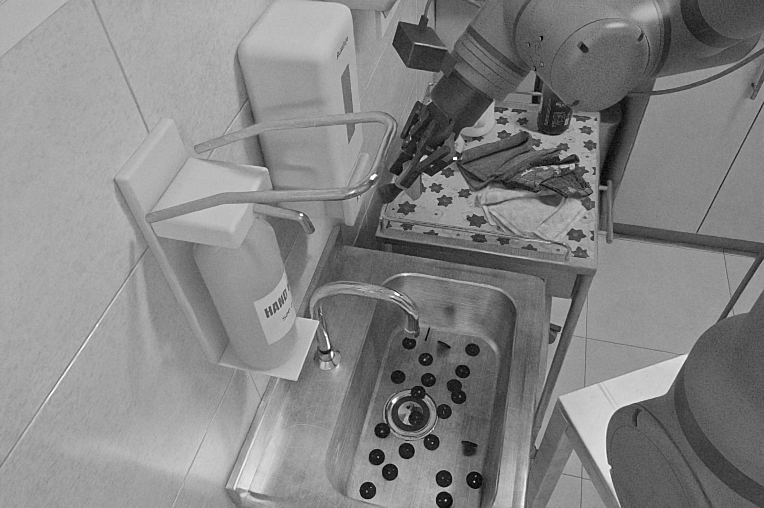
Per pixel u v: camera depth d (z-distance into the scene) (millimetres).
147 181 452
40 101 356
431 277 980
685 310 1927
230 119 591
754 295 1953
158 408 542
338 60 594
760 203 1854
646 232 2121
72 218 397
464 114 777
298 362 616
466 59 740
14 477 382
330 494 753
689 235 2083
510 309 954
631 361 1813
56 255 388
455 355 1018
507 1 702
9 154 340
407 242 1043
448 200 1097
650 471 509
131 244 465
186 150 521
